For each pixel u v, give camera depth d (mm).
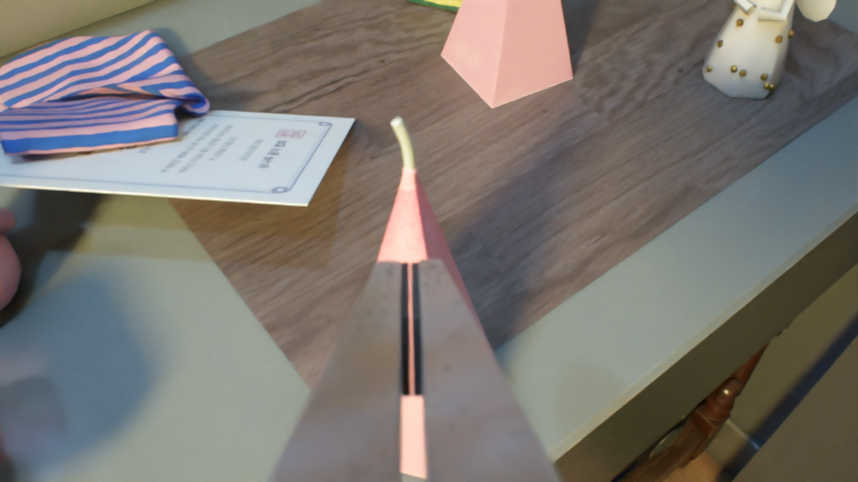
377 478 99
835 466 787
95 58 491
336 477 99
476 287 375
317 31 517
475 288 375
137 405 331
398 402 118
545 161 436
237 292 372
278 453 317
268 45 506
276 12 533
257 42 508
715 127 458
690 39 519
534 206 412
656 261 389
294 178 361
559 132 453
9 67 484
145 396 334
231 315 363
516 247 393
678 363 361
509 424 111
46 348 349
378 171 428
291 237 395
